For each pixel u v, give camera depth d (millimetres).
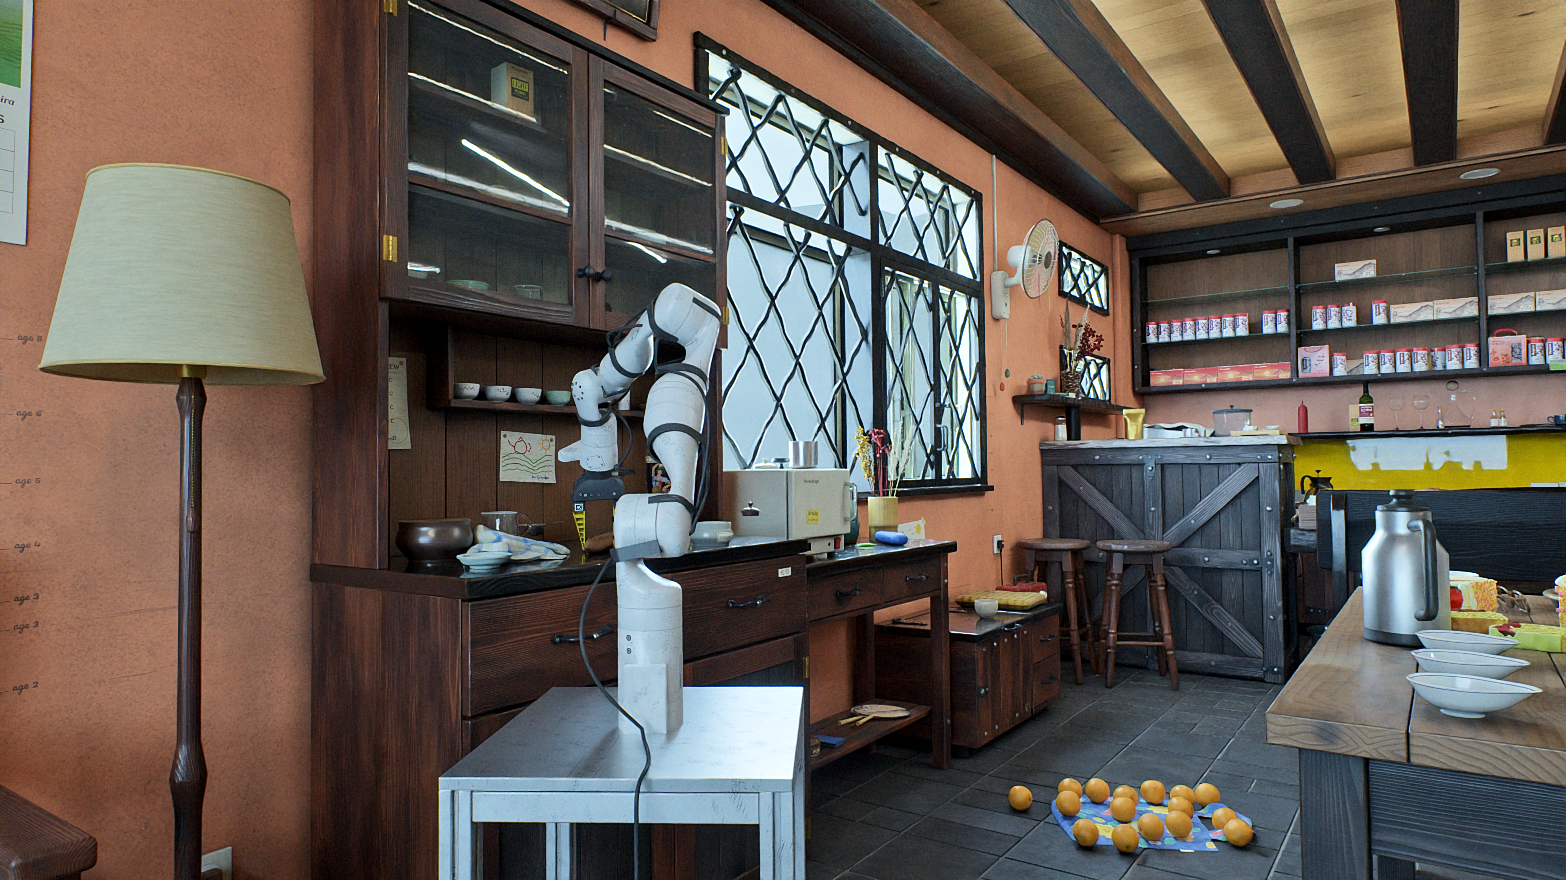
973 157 4444
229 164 1712
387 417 1694
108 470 1545
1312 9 3854
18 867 928
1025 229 4973
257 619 1730
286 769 1766
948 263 4489
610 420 1847
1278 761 3259
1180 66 4393
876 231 3620
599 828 1745
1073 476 4978
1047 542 4546
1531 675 1207
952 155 4253
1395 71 4476
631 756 1195
